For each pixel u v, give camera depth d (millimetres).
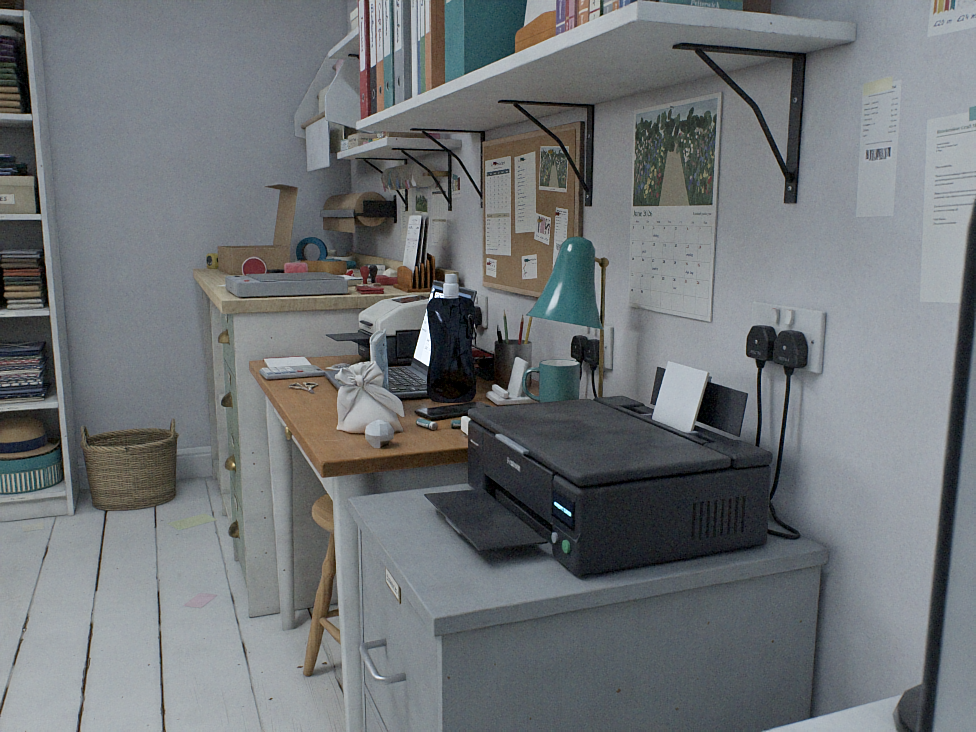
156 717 1941
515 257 2093
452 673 988
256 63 3530
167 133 3452
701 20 999
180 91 3443
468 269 2450
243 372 2297
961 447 448
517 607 991
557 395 1670
